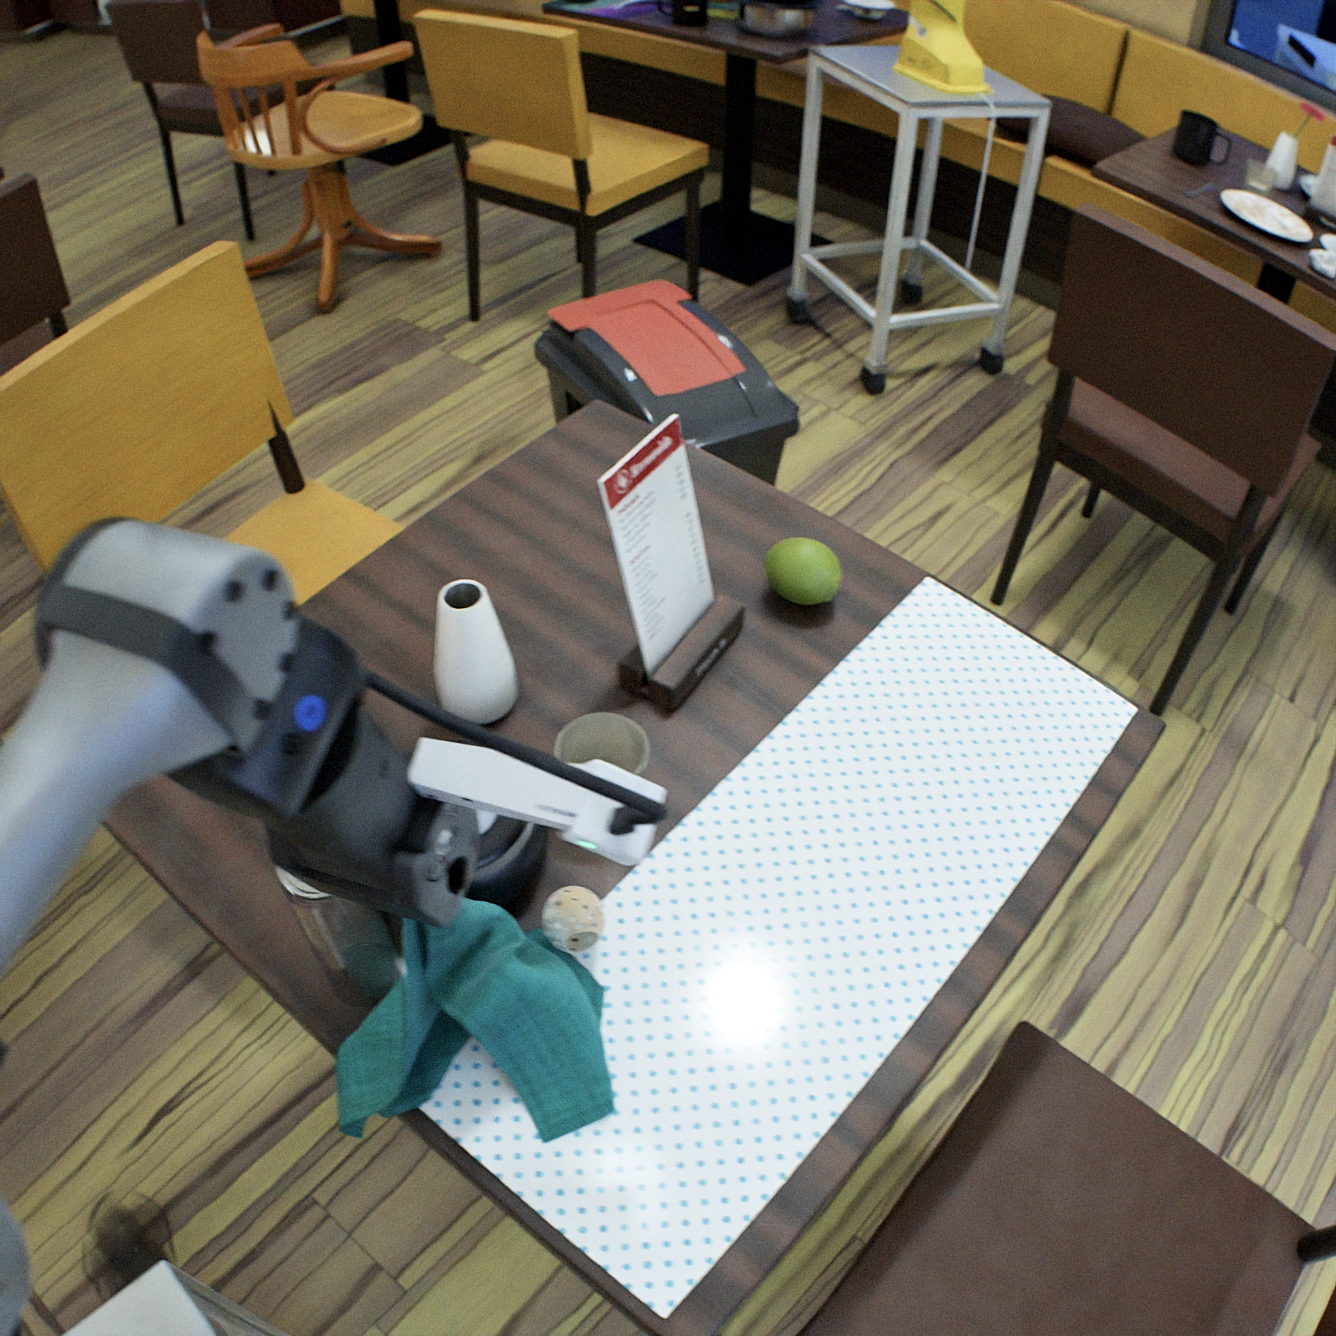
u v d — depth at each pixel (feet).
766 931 2.783
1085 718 3.096
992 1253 3.252
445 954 2.387
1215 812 5.833
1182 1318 3.084
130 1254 4.810
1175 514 5.251
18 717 6.491
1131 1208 3.286
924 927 2.771
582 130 6.229
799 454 7.422
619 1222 2.433
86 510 4.255
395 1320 4.660
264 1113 5.163
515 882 2.734
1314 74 7.446
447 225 9.475
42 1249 4.816
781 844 2.908
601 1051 2.539
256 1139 5.098
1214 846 5.719
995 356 7.798
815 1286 4.674
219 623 1.071
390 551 3.531
